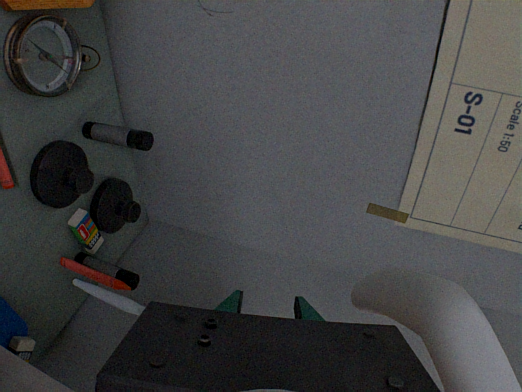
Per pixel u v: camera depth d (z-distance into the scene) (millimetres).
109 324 430
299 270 505
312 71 339
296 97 362
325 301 463
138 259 517
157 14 355
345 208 428
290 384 118
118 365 116
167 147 472
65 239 383
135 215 436
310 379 122
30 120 304
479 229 373
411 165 360
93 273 366
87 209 411
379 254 454
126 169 469
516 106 280
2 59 260
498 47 258
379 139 357
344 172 398
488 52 264
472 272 415
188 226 561
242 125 408
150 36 375
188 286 482
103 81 385
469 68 278
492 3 241
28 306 344
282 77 354
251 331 154
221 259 521
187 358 127
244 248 538
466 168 337
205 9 335
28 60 263
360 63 317
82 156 360
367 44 303
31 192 324
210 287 481
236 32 340
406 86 313
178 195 524
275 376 122
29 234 331
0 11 245
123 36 387
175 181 507
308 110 367
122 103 452
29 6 233
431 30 275
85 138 381
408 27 281
